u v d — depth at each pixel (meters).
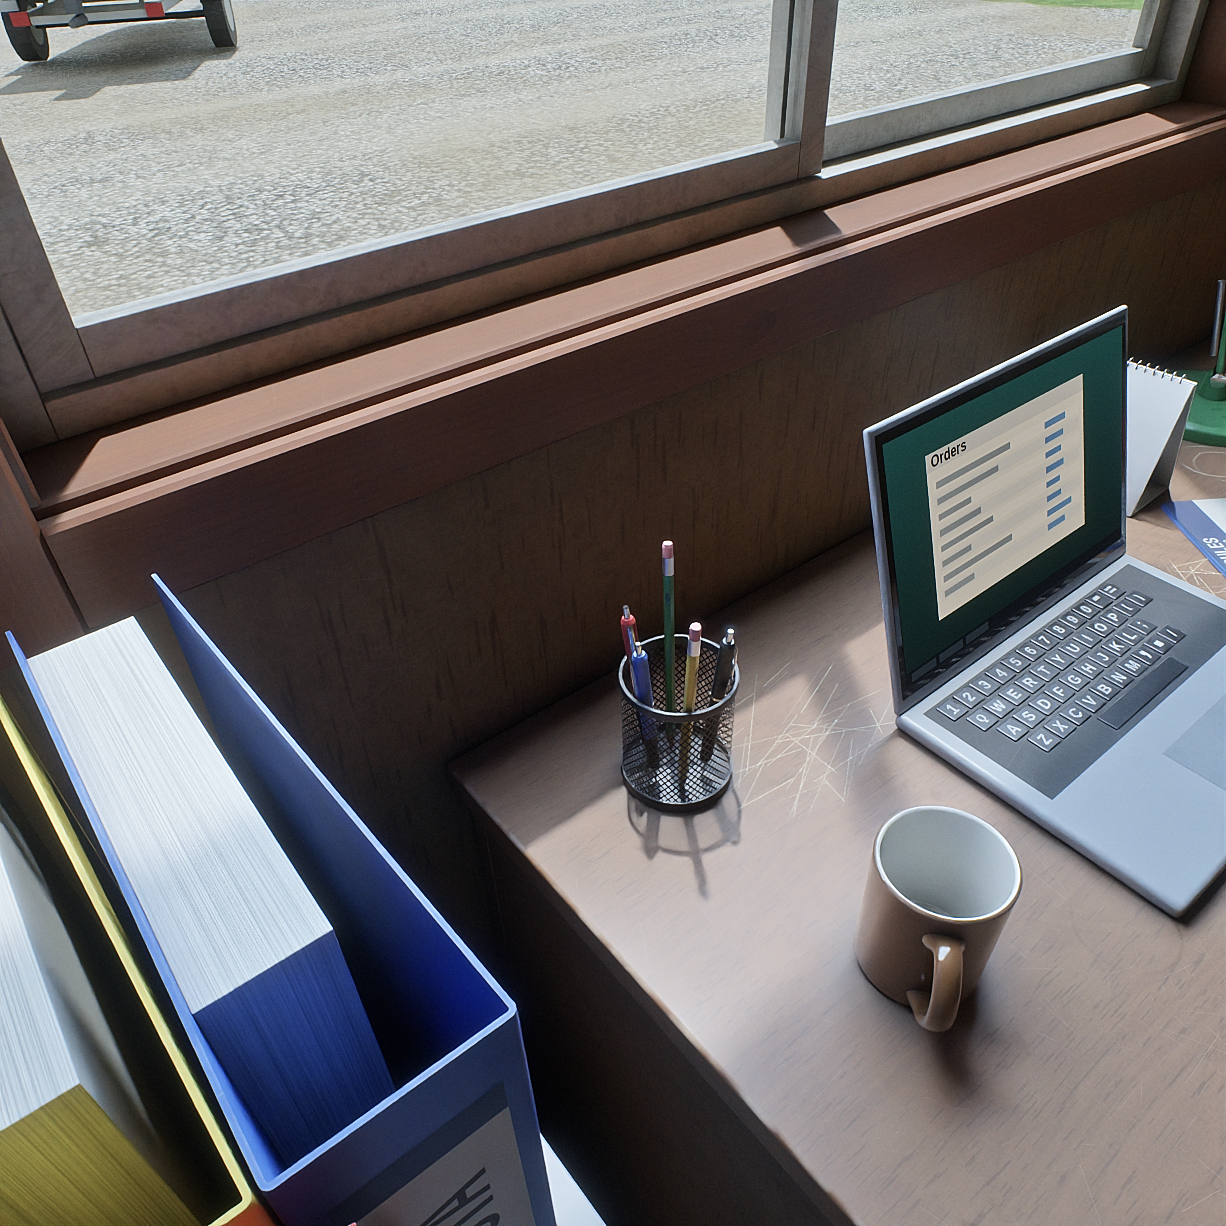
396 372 0.547
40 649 0.466
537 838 0.658
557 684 0.759
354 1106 0.365
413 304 0.582
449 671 0.675
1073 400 0.757
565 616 0.724
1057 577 0.804
